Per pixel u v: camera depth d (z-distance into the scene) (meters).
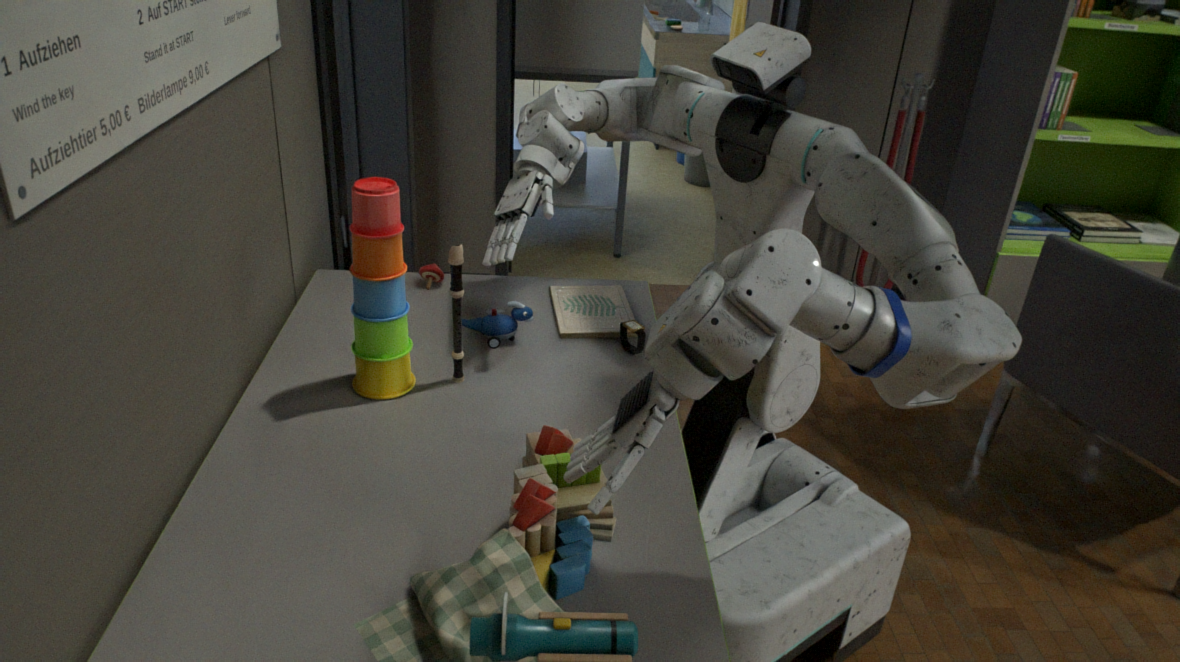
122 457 1.000
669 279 3.577
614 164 4.193
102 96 0.912
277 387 1.373
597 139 5.391
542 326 1.602
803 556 1.604
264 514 1.107
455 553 1.063
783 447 1.916
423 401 1.359
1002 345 0.958
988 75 2.965
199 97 1.172
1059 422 2.749
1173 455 2.004
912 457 2.541
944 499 2.371
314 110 1.782
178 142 1.125
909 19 2.949
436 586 0.943
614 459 1.250
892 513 1.727
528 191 1.427
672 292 3.467
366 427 1.289
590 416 1.346
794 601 1.515
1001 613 1.999
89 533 0.928
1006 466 2.522
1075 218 3.040
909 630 1.942
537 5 3.223
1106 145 3.163
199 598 0.975
